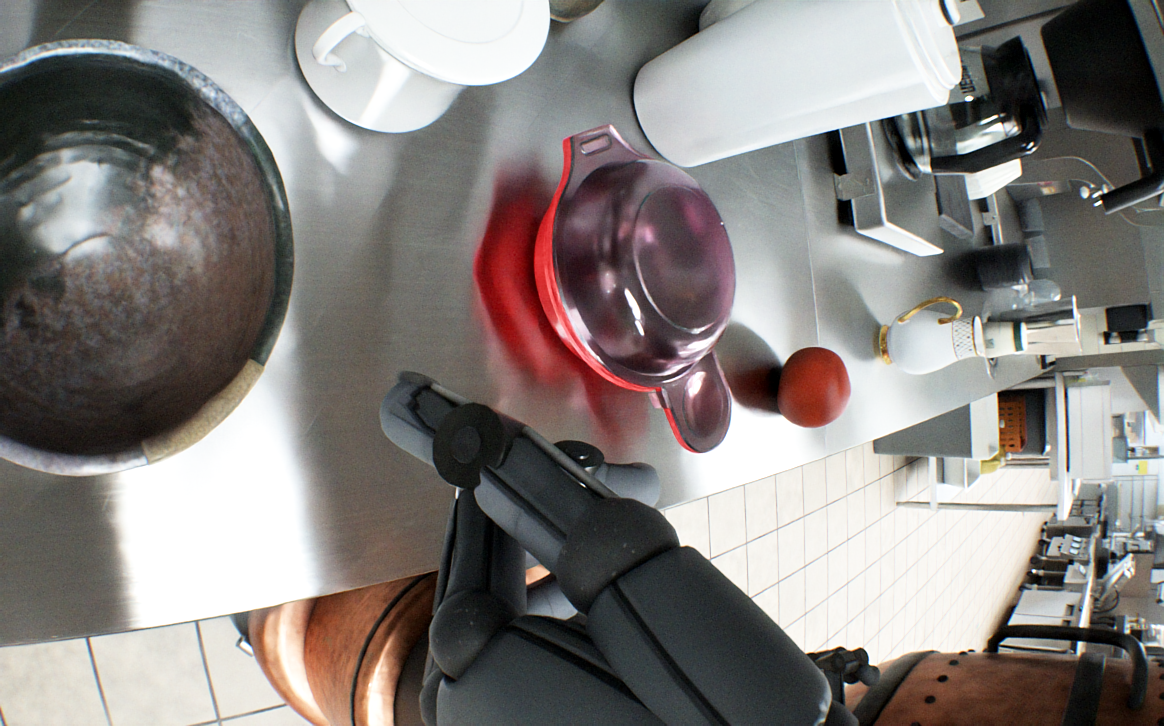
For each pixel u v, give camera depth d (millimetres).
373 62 215
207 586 204
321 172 249
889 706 333
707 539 1855
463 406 99
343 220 255
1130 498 9278
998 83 513
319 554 237
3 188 139
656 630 70
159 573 192
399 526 263
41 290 158
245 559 216
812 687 66
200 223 188
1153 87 380
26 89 125
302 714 793
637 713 66
